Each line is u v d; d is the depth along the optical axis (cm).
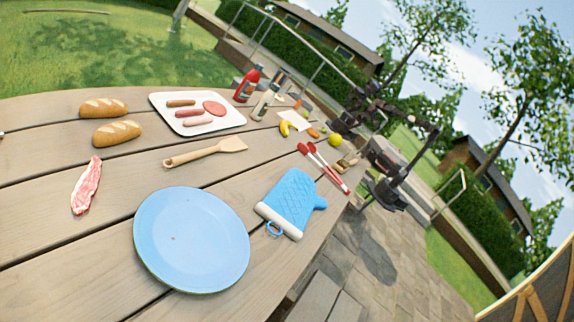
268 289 36.9
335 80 578.3
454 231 364.0
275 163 73.5
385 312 138.9
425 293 186.4
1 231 9.6
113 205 30.1
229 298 31.3
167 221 34.2
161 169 43.4
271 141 83.9
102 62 161.6
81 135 33.6
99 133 34.4
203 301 28.3
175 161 45.4
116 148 38.6
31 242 14.1
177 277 27.3
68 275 16.5
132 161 39.5
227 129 72.0
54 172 24.8
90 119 37.9
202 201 42.1
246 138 74.9
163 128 53.1
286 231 50.4
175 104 61.3
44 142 25.1
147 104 55.7
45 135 26.0
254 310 31.8
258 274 38.5
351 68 550.9
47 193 21.0
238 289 33.6
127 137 41.0
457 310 188.3
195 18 565.0
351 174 106.1
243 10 660.2
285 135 91.7
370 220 244.9
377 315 132.8
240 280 35.3
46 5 143.8
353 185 97.4
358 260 175.9
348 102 120.7
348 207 239.4
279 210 53.4
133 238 26.6
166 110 58.7
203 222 39.0
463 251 357.0
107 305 18.0
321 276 84.1
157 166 43.2
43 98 29.3
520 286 154.4
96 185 29.2
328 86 598.2
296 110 133.7
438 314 166.2
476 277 318.1
